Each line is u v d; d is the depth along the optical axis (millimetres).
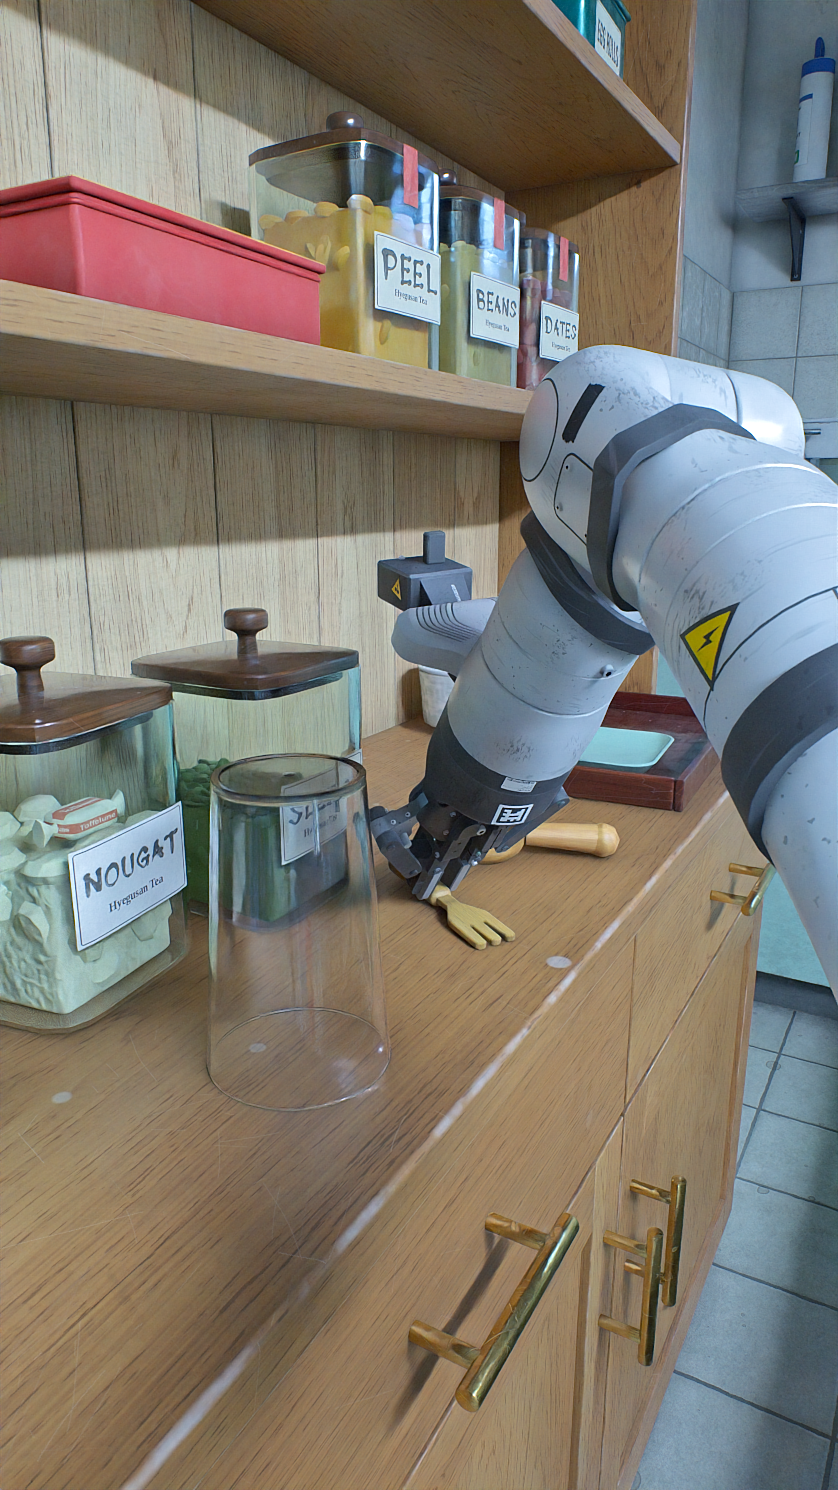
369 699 1046
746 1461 1079
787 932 1933
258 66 774
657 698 1125
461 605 515
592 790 833
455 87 858
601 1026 650
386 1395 427
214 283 512
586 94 873
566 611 400
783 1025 1969
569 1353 720
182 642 785
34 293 382
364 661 1027
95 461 685
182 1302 319
